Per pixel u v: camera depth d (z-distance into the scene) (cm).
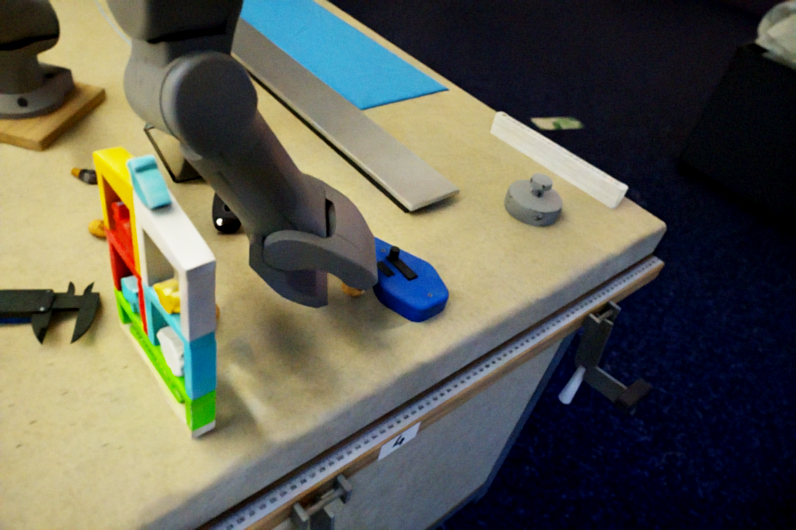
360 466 56.1
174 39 38.0
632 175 268.9
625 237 80.0
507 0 435.1
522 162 90.2
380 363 56.4
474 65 331.8
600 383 81.3
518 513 136.9
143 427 47.3
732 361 188.5
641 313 198.0
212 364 42.8
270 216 47.8
